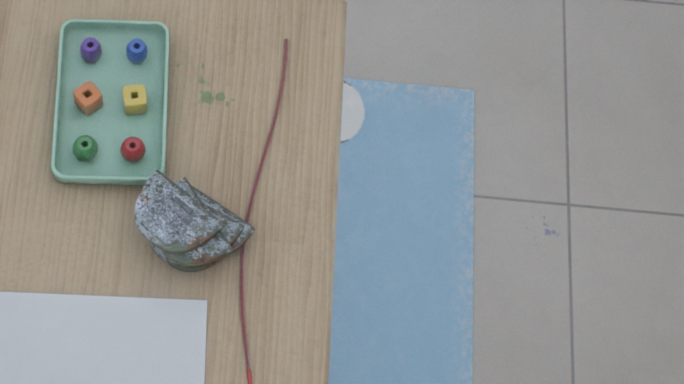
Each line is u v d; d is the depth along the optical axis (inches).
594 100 65.63
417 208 63.00
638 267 62.22
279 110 40.56
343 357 60.00
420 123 64.77
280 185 39.58
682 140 64.91
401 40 66.62
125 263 38.46
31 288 38.07
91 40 40.20
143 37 41.29
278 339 37.70
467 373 59.89
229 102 40.62
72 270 38.32
